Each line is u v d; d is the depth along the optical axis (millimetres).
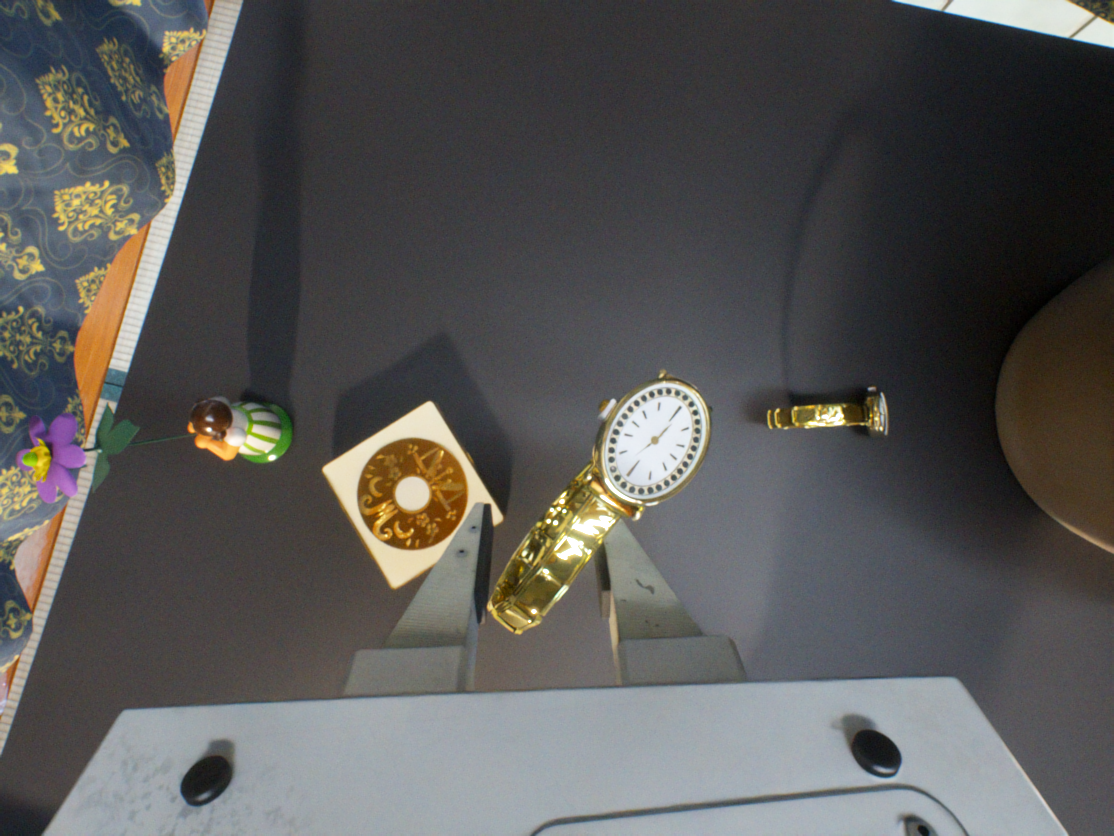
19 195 281
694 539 325
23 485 304
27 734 328
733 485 326
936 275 330
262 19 352
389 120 346
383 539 317
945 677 95
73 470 332
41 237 300
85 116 283
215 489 334
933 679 95
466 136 344
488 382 334
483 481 321
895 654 317
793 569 322
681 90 342
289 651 327
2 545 323
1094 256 329
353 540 330
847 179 336
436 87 346
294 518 332
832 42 341
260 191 345
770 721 89
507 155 342
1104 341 232
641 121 341
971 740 86
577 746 87
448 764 85
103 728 327
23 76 252
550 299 336
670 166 339
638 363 332
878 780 82
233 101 349
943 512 322
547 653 323
